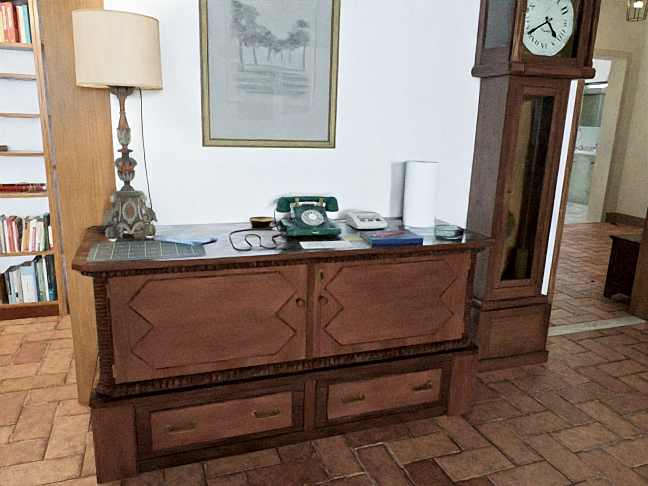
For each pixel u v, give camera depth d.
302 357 1.864
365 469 1.802
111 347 1.619
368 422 2.003
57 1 1.793
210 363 1.747
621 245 3.588
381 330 1.951
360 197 2.356
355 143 2.284
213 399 1.754
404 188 2.423
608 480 1.788
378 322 1.937
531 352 2.621
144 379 1.680
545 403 2.272
